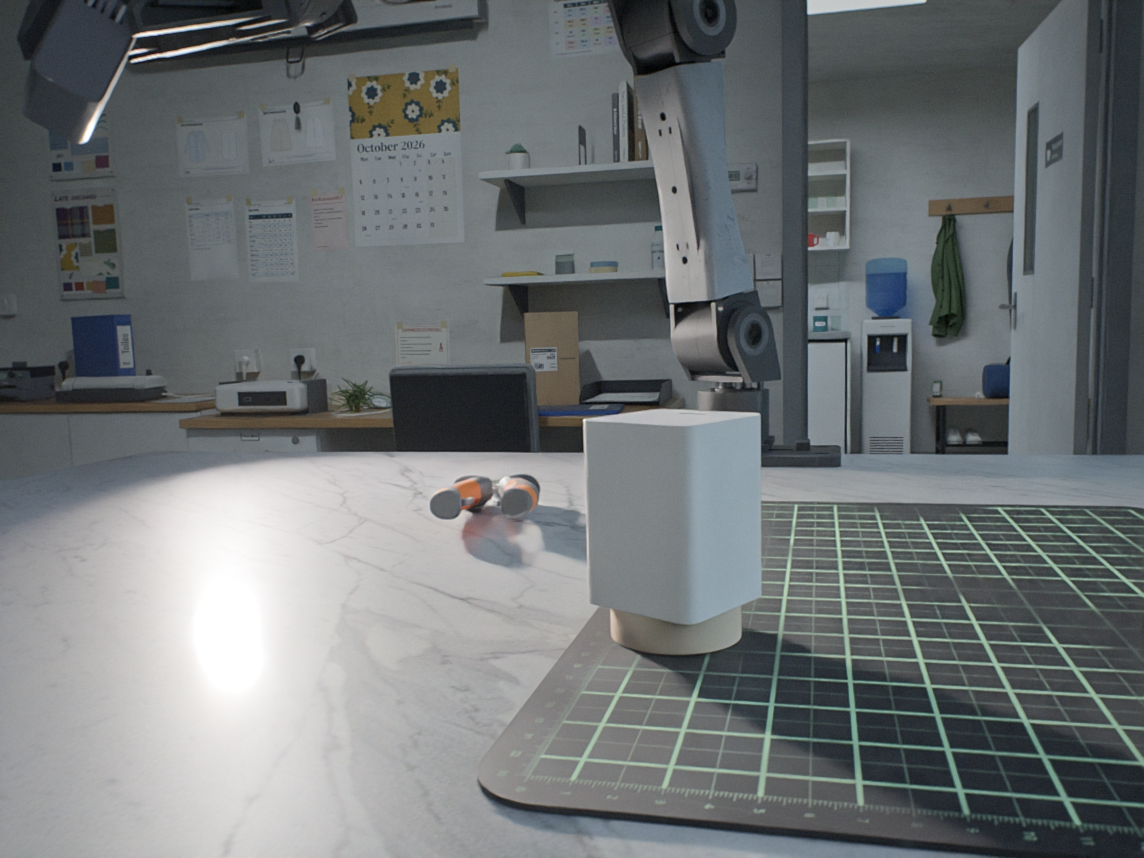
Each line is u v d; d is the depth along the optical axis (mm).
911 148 6490
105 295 3816
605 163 3073
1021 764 270
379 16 3327
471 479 683
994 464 829
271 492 795
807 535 565
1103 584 445
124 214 3766
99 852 243
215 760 294
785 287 3209
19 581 522
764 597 441
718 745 288
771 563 502
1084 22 3055
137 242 3768
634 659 364
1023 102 3800
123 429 3273
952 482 746
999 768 268
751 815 246
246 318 3699
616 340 3376
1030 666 345
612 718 310
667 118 811
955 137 6419
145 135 3703
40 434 3354
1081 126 3089
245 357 3660
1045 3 5045
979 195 6429
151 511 724
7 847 247
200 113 3638
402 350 3565
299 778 280
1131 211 2944
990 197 6394
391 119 3466
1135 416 3022
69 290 3851
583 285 3379
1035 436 3648
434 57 3402
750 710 313
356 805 263
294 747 301
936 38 5621
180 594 486
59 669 380
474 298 3477
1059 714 303
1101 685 325
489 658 378
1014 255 3952
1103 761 270
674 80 790
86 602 476
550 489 769
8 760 298
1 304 3910
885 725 298
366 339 3594
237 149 3620
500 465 913
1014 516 601
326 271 3598
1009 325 6484
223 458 1029
